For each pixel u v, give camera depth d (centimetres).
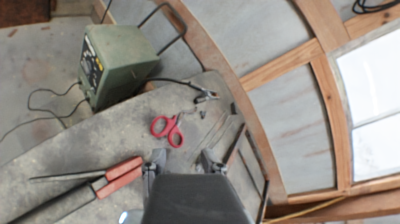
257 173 65.2
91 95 76.7
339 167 50.4
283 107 64.7
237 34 61.4
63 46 89.5
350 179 47.2
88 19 113.8
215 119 51.9
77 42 100.2
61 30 89.6
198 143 41.1
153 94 35.7
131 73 72.5
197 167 35.2
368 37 24.1
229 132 56.3
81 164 19.5
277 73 56.3
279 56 54.7
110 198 20.9
